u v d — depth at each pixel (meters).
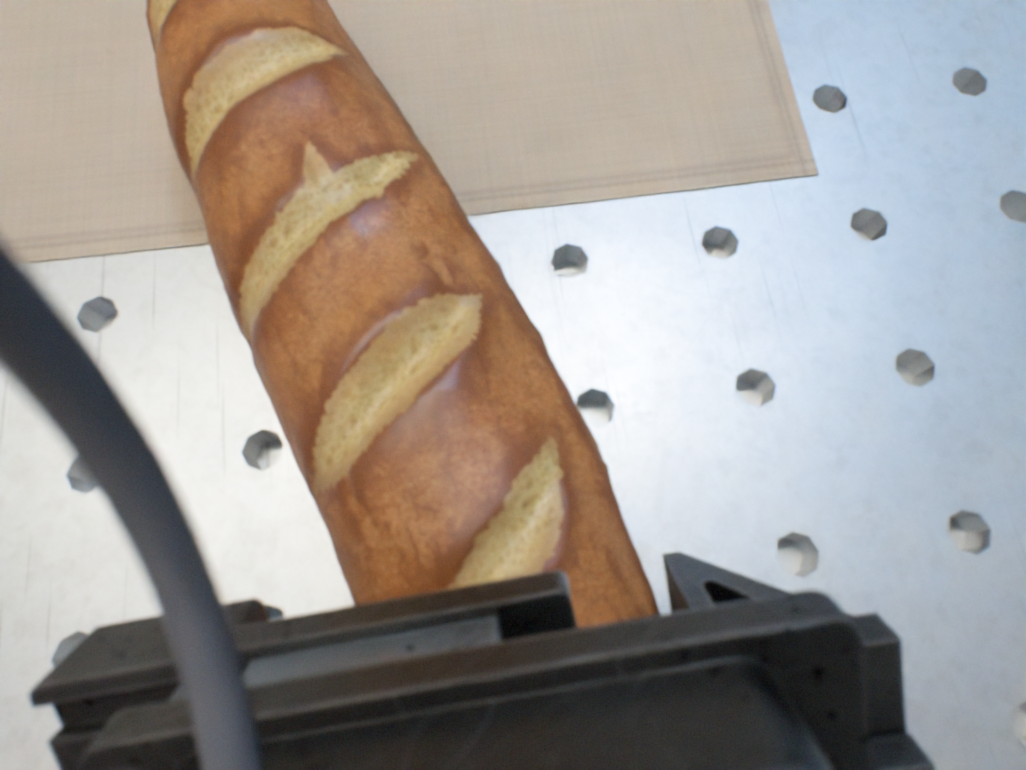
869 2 0.250
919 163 0.230
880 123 0.235
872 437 0.202
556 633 0.092
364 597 0.153
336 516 0.155
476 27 0.245
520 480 0.149
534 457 0.153
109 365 0.207
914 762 0.113
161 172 0.227
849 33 0.246
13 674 0.182
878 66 0.242
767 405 0.205
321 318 0.158
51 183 0.225
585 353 0.209
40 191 0.224
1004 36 0.246
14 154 0.228
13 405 0.203
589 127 0.233
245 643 0.105
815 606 0.088
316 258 0.162
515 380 0.161
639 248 0.220
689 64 0.241
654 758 0.073
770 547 0.192
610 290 0.216
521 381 0.162
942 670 0.183
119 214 0.222
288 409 0.162
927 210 0.225
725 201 0.226
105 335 0.210
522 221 0.223
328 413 0.153
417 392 0.150
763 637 0.085
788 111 0.235
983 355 0.210
